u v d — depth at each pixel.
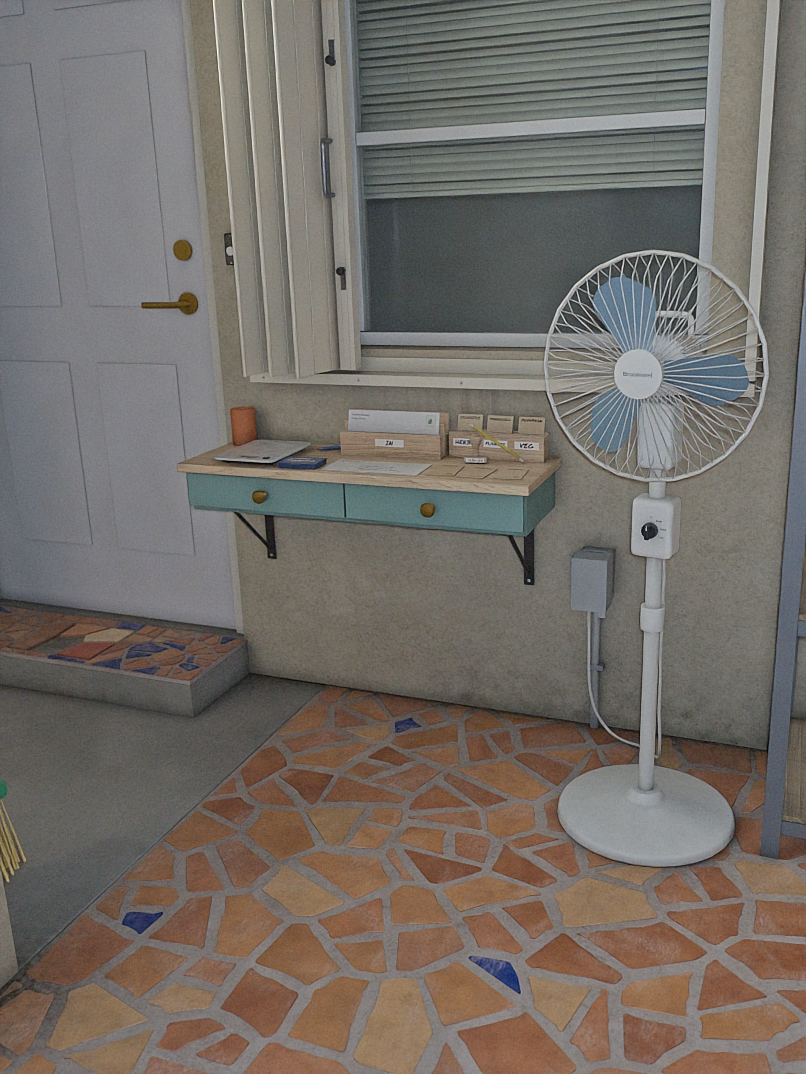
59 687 2.915
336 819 2.269
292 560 2.856
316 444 2.709
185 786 2.425
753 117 2.118
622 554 2.491
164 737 2.660
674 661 2.519
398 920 1.936
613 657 2.577
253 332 2.494
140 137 2.701
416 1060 1.613
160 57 2.619
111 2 2.627
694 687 2.519
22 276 2.971
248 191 2.416
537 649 2.650
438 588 2.708
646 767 2.192
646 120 2.261
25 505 3.216
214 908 1.990
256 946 1.880
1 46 2.785
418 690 2.822
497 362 2.468
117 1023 1.709
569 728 2.633
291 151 2.312
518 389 2.397
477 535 2.622
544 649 2.642
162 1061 1.628
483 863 2.099
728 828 2.147
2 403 3.139
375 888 2.031
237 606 2.998
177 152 2.677
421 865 2.097
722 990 1.735
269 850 2.165
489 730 2.639
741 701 2.484
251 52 2.264
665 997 1.724
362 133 2.509
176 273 2.781
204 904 2.001
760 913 1.920
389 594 2.769
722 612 2.439
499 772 2.436
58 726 2.739
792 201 2.135
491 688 2.734
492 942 1.868
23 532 3.252
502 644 2.684
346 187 2.419
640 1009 1.702
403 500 2.357
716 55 2.173
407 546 2.707
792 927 1.880
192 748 2.599
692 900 1.963
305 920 1.947
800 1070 1.571
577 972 1.788
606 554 2.438
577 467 2.472
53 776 2.489
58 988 1.795
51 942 1.911
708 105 2.206
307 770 2.478
